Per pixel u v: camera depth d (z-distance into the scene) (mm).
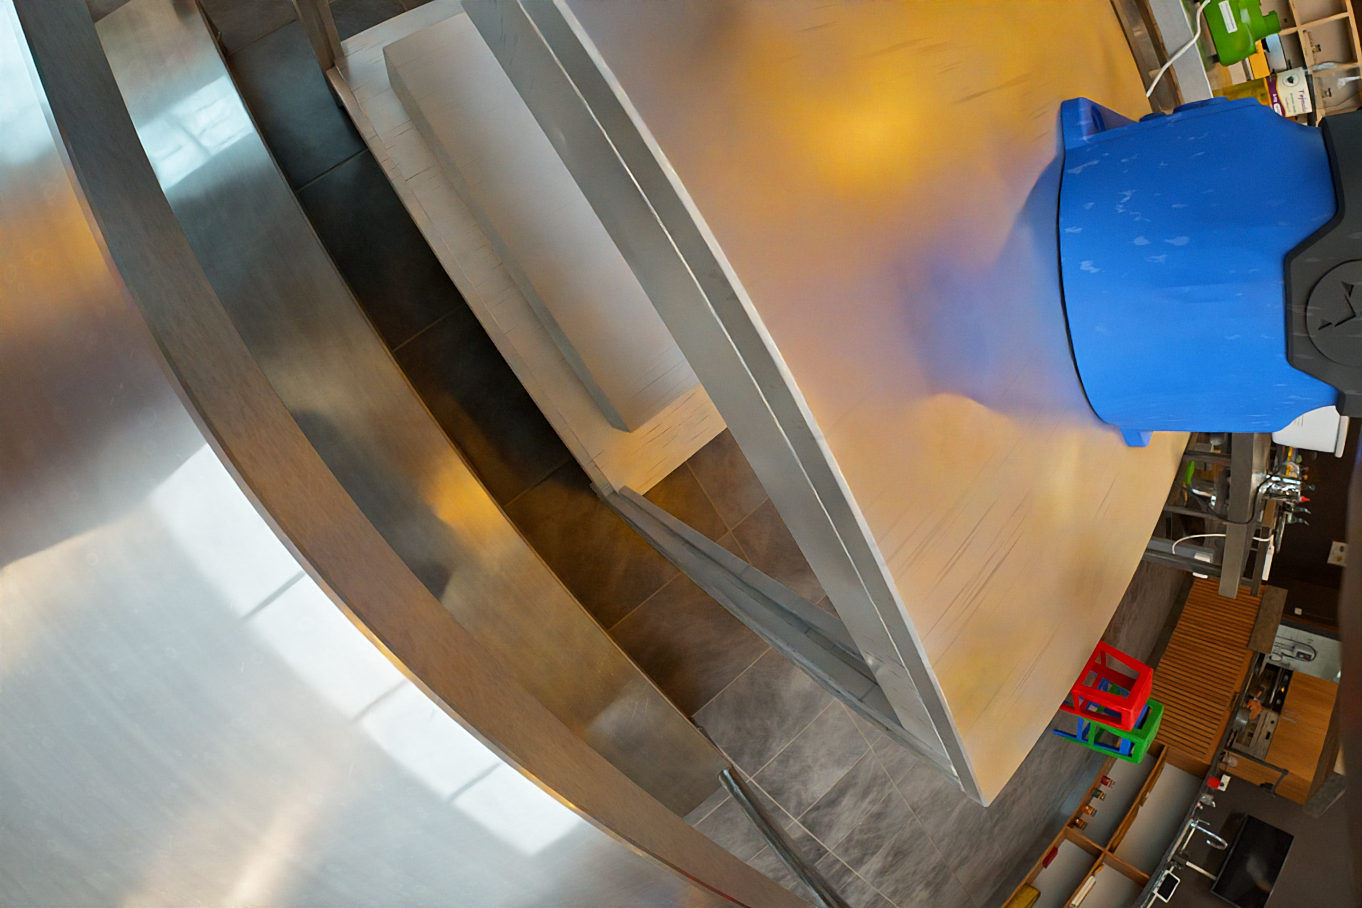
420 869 100
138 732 68
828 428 118
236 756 79
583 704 750
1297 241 89
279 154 625
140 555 70
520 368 724
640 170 102
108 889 57
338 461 571
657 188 102
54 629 58
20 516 55
